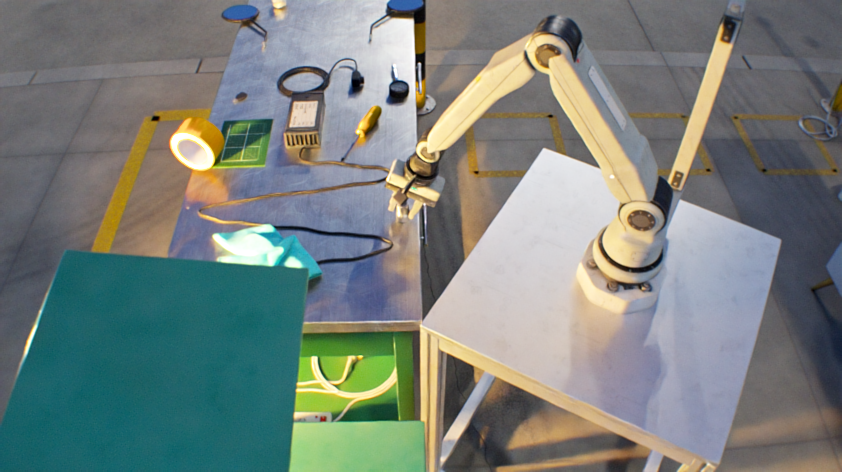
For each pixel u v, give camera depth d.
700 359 1.193
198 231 1.441
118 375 0.656
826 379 2.127
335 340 1.372
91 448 0.599
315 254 1.396
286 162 1.590
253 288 0.755
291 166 1.580
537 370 1.184
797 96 3.232
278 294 0.755
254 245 1.364
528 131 3.006
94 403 0.631
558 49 0.973
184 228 1.447
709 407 1.126
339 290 1.333
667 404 1.133
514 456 1.980
